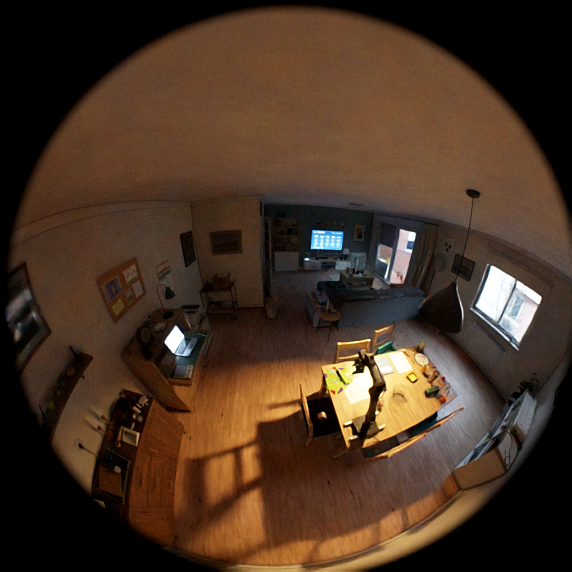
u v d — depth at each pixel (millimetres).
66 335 410
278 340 2955
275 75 146
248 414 1687
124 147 231
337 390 1328
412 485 635
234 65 97
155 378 1186
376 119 279
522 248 859
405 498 516
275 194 2792
